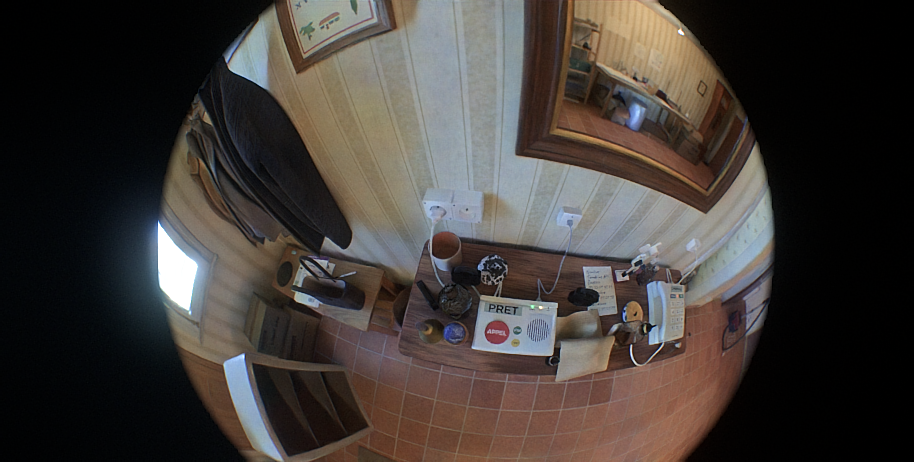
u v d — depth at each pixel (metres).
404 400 0.994
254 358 0.384
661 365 0.855
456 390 1.030
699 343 0.786
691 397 0.498
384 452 0.760
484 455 0.769
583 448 0.676
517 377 1.047
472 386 1.039
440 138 0.341
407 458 0.748
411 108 0.288
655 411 0.640
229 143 0.156
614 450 0.571
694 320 0.931
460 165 0.393
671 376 0.760
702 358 0.677
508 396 0.989
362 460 0.679
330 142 0.360
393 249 0.823
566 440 0.752
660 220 0.367
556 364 0.391
